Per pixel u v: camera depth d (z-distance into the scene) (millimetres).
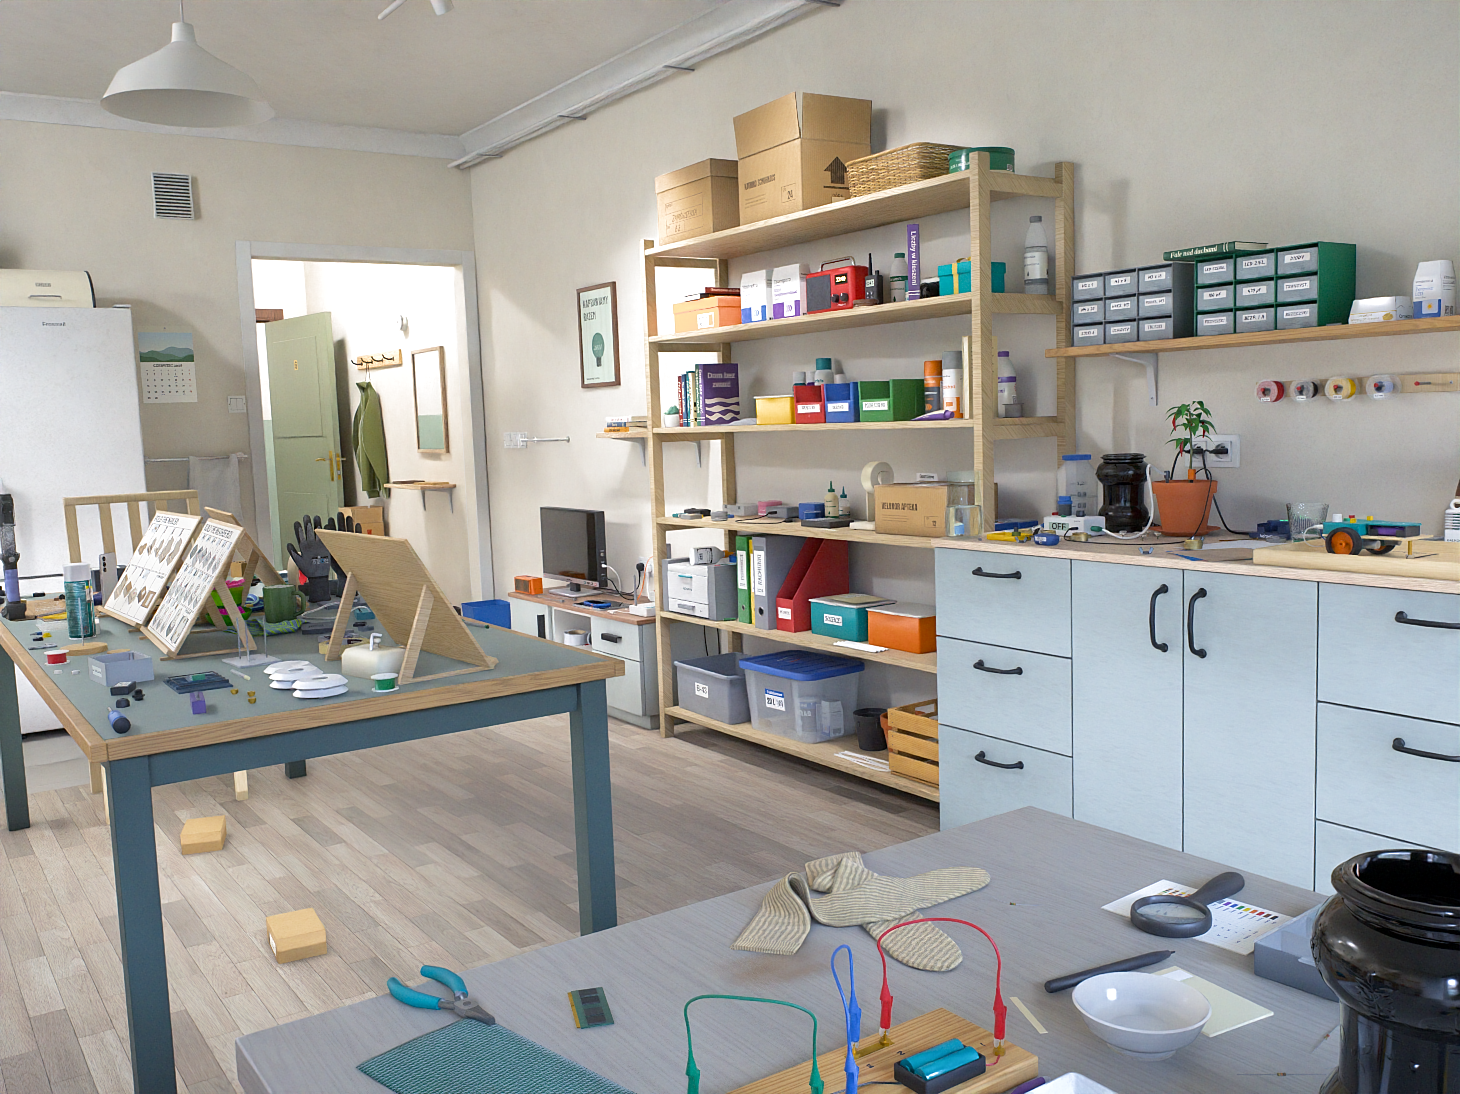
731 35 4592
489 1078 940
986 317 3384
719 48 4769
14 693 4036
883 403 3795
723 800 4108
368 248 6539
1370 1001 715
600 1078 932
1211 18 3156
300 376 8873
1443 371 2776
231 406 6215
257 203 6228
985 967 1102
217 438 6197
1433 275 2654
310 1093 933
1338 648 2408
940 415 3579
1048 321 3661
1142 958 1088
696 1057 965
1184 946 1130
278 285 9302
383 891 3409
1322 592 2424
